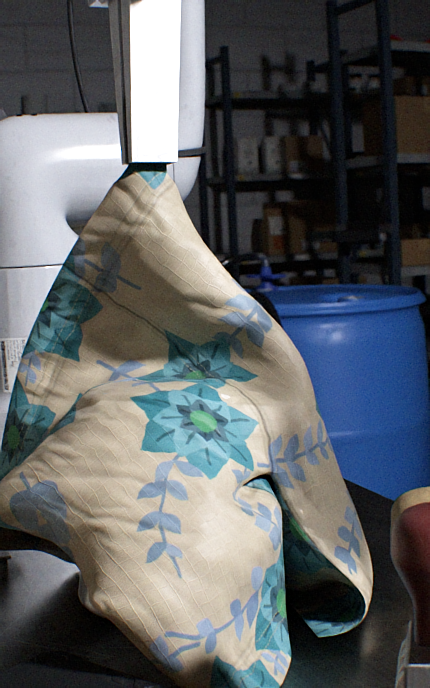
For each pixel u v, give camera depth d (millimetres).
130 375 523
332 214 4945
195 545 422
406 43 3323
